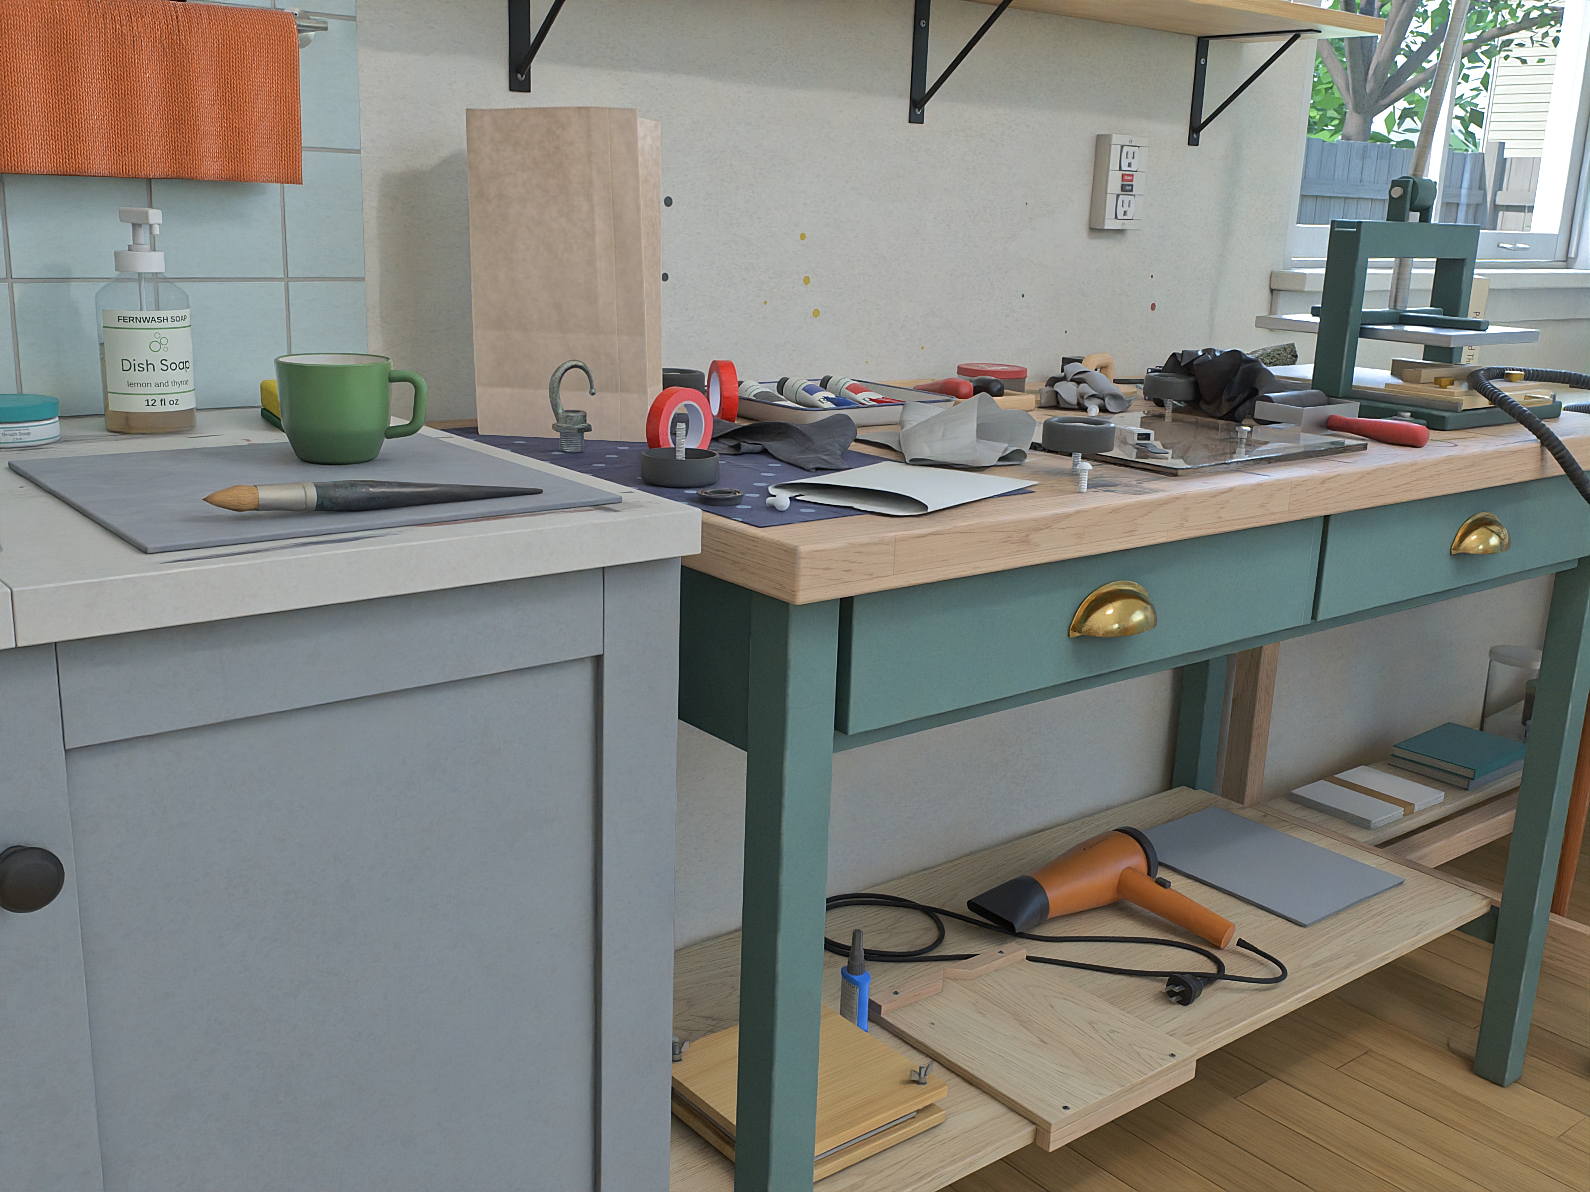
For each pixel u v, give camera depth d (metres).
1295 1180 1.785
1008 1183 1.760
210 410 1.341
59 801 0.804
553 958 1.039
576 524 0.942
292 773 0.891
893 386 1.670
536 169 1.324
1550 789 1.891
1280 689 2.520
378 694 0.914
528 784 0.995
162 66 1.204
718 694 1.136
